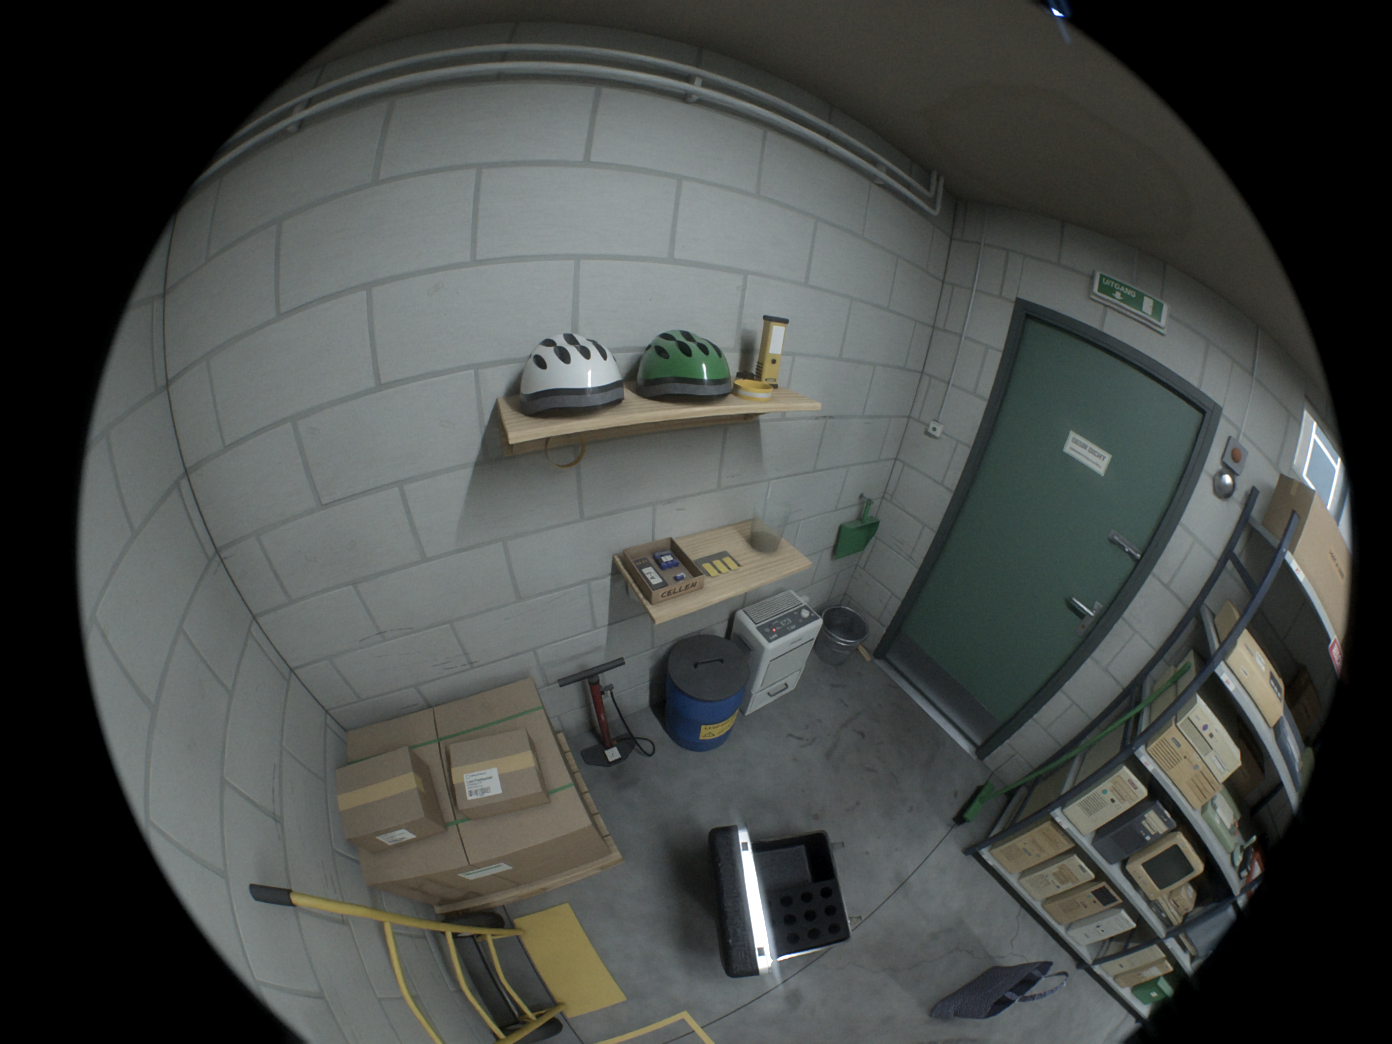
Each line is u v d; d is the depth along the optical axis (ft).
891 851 4.182
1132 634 2.969
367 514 2.217
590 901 3.407
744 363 3.407
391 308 1.600
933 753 5.525
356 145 0.647
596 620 4.248
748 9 0.659
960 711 5.813
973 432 4.585
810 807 4.802
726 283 2.820
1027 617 4.534
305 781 1.714
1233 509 1.454
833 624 7.372
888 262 3.471
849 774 5.250
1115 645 3.204
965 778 5.083
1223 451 1.461
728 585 3.682
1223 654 1.131
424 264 1.564
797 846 4.294
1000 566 4.818
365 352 1.646
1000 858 3.447
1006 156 1.620
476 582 3.133
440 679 3.415
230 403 1.024
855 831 4.480
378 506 2.251
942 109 1.366
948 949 2.740
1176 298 1.365
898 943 2.991
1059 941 2.123
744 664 4.960
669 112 1.605
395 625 2.807
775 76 1.563
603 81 1.220
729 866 2.772
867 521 5.995
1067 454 3.559
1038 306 3.100
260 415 1.270
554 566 3.541
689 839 4.314
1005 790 3.994
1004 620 4.889
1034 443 3.937
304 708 2.197
